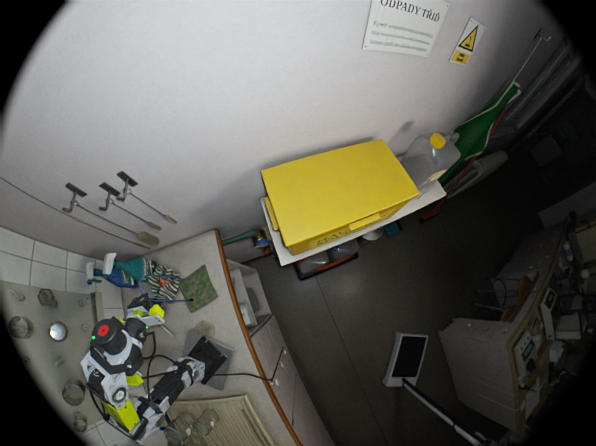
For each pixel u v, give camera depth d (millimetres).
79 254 401
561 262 627
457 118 593
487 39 226
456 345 983
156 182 368
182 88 221
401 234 1616
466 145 741
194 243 693
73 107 121
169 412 366
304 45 234
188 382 334
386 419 908
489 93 463
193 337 528
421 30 224
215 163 413
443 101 468
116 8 64
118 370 140
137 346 216
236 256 1221
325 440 663
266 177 463
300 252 545
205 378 458
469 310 1284
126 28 94
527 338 458
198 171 409
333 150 504
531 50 217
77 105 124
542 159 2049
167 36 138
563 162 1561
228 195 557
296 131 426
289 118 381
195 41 165
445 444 639
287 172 470
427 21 202
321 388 1078
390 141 613
